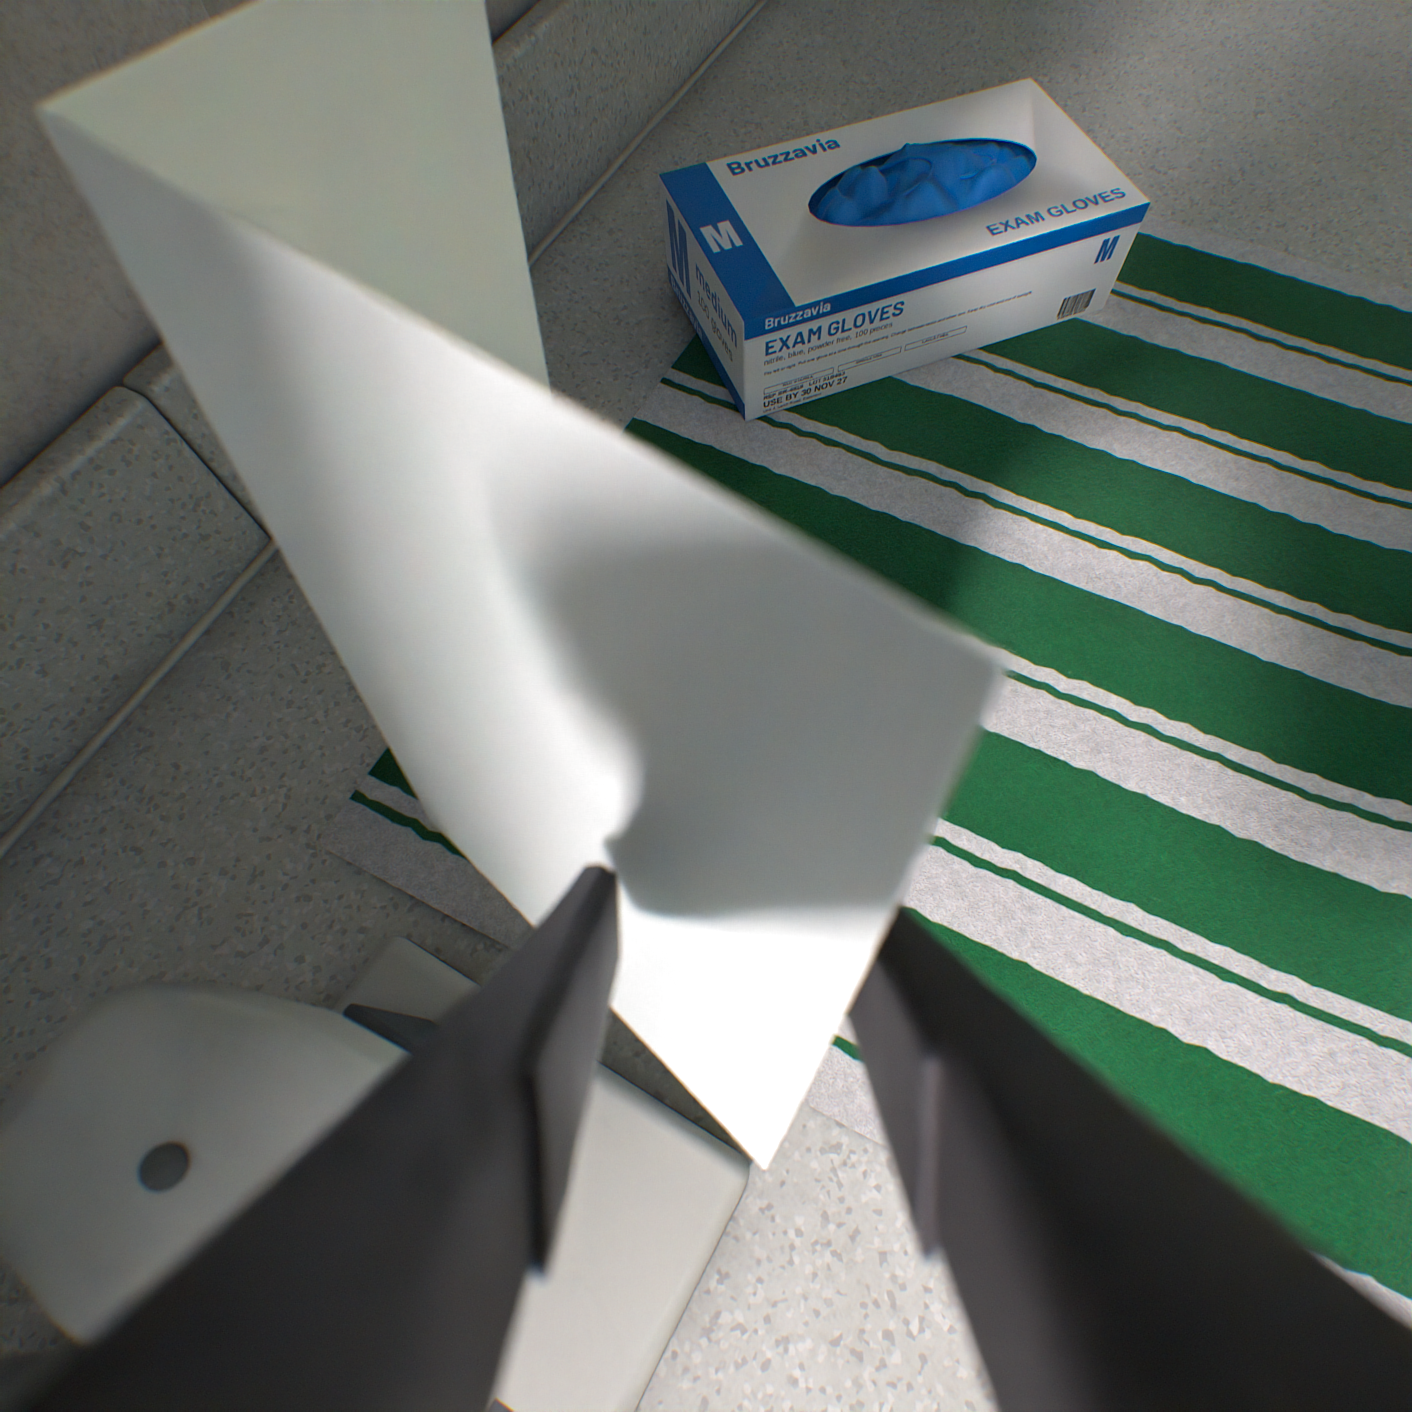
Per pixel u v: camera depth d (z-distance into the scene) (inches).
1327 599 15.77
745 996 4.02
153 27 12.00
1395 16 24.47
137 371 13.36
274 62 4.18
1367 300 19.23
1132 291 19.43
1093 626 15.52
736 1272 11.44
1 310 11.74
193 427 14.10
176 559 14.85
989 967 12.97
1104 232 17.03
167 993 6.24
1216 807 14.05
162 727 15.03
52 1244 5.52
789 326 15.95
